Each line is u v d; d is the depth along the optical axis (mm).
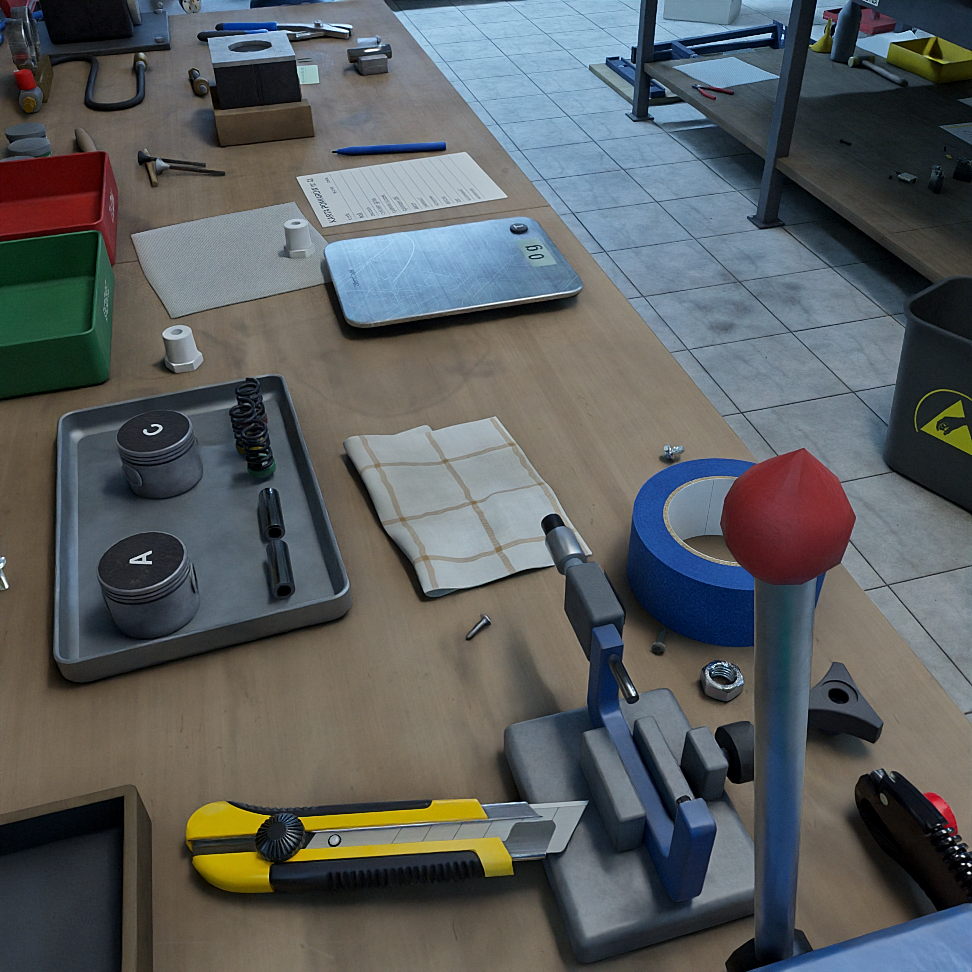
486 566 613
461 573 608
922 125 3139
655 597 570
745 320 2623
